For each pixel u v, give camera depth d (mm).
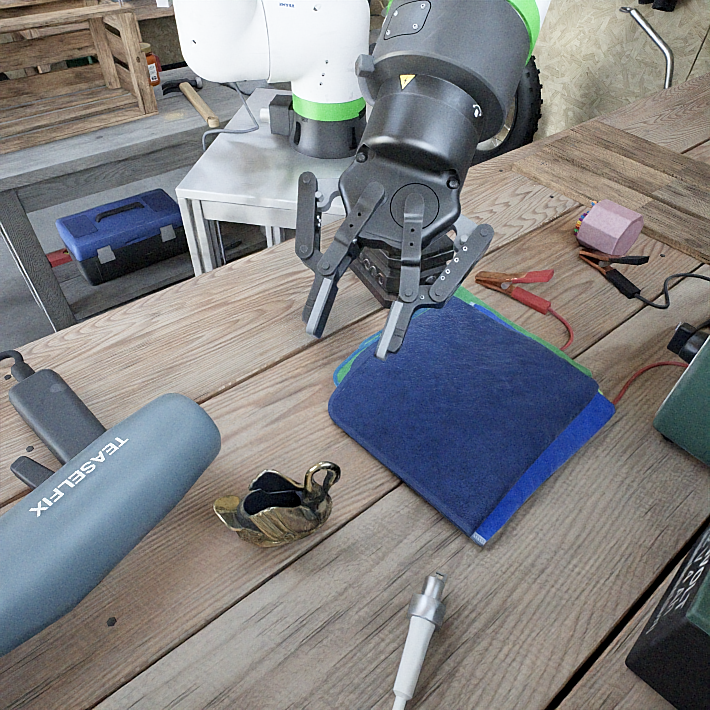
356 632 312
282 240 1485
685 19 2009
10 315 1816
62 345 469
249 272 550
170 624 313
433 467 373
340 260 346
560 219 639
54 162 1289
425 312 481
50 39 1455
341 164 966
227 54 821
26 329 1771
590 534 359
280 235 1447
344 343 481
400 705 279
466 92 337
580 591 332
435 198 344
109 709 283
